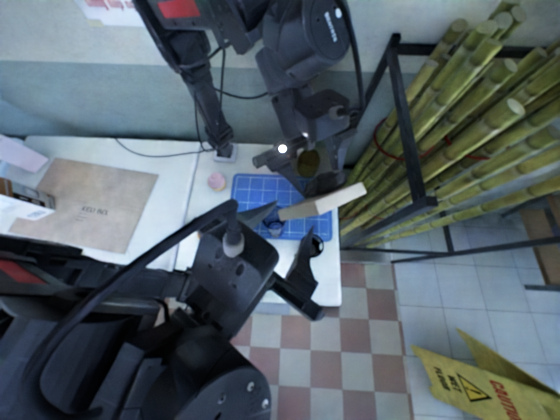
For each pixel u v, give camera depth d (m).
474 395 0.977
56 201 0.684
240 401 0.099
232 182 0.706
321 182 0.285
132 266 0.059
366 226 1.417
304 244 0.224
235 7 0.194
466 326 1.323
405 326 1.324
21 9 0.469
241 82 0.619
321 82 0.605
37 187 0.702
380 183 0.806
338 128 0.198
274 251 0.123
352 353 1.276
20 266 0.189
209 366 0.100
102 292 0.057
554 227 1.497
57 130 0.885
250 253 0.112
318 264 0.616
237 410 0.098
